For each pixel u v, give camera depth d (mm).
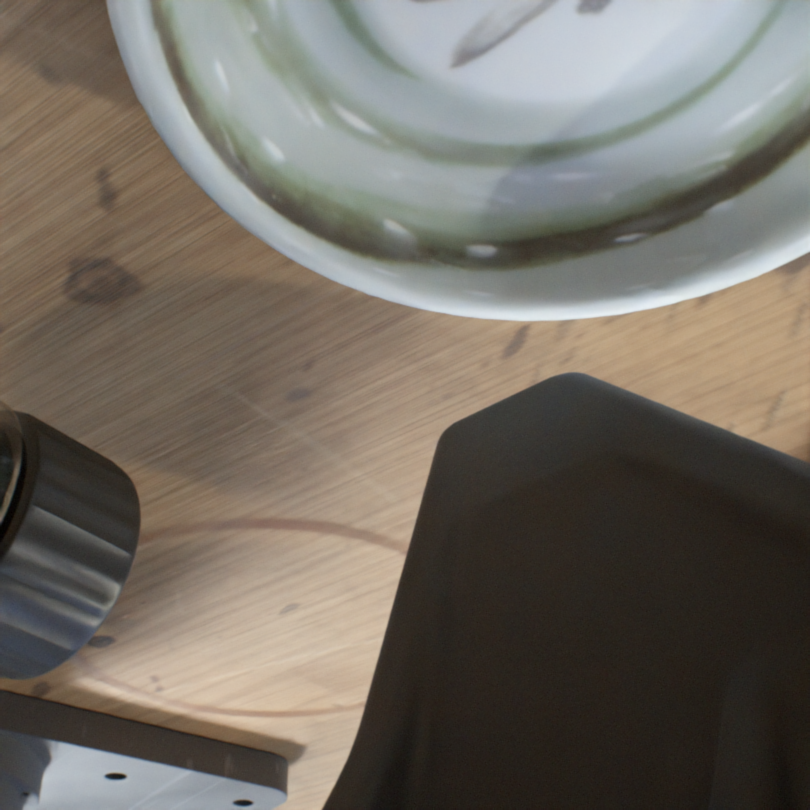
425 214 155
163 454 223
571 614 65
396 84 145
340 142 148
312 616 277
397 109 147
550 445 76
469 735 65
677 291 155
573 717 61
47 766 320
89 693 308
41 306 189
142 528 244
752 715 52
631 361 204
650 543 65
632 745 57
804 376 209
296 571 259
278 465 227
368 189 151
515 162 154
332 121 146
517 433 80
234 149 138
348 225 150
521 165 154
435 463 85
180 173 168
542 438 78
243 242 179
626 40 142
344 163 149
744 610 58
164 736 325
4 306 189
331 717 324
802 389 212
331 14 137
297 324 194
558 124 151
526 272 157
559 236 158
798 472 60
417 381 207
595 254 157
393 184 152
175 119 130
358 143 149
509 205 157
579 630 64
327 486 233
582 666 62
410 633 71
